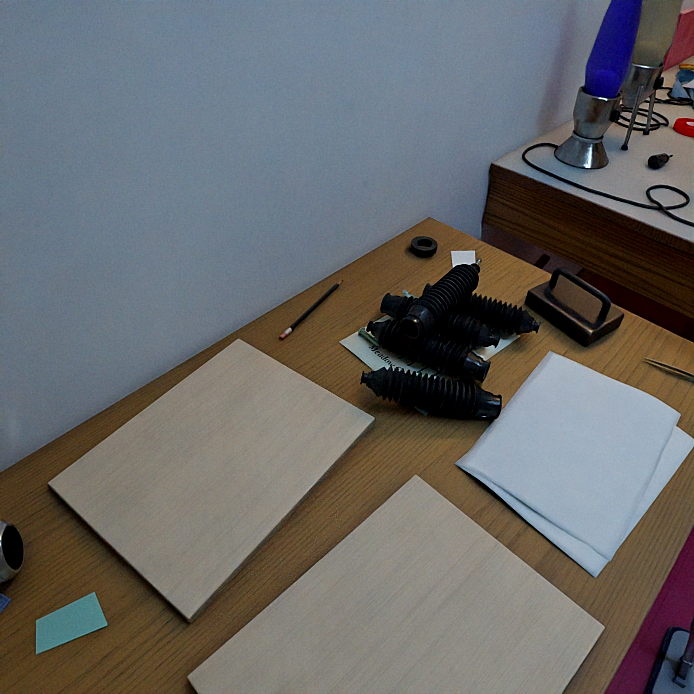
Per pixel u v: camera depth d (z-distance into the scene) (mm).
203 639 521
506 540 602
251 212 754
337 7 685
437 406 710
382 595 541
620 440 696
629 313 898
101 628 525
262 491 626
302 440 680
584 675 500
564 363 805
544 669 491
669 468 672
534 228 1215
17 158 500
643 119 1422
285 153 746
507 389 769
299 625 519
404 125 908
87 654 506
